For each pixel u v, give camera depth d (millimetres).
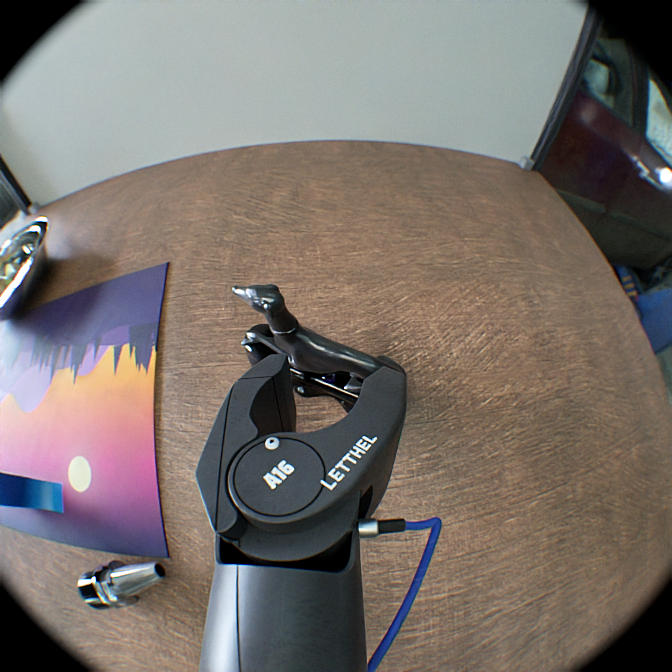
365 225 376
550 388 264
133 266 339
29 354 260
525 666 105
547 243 388
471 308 313
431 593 169
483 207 420
